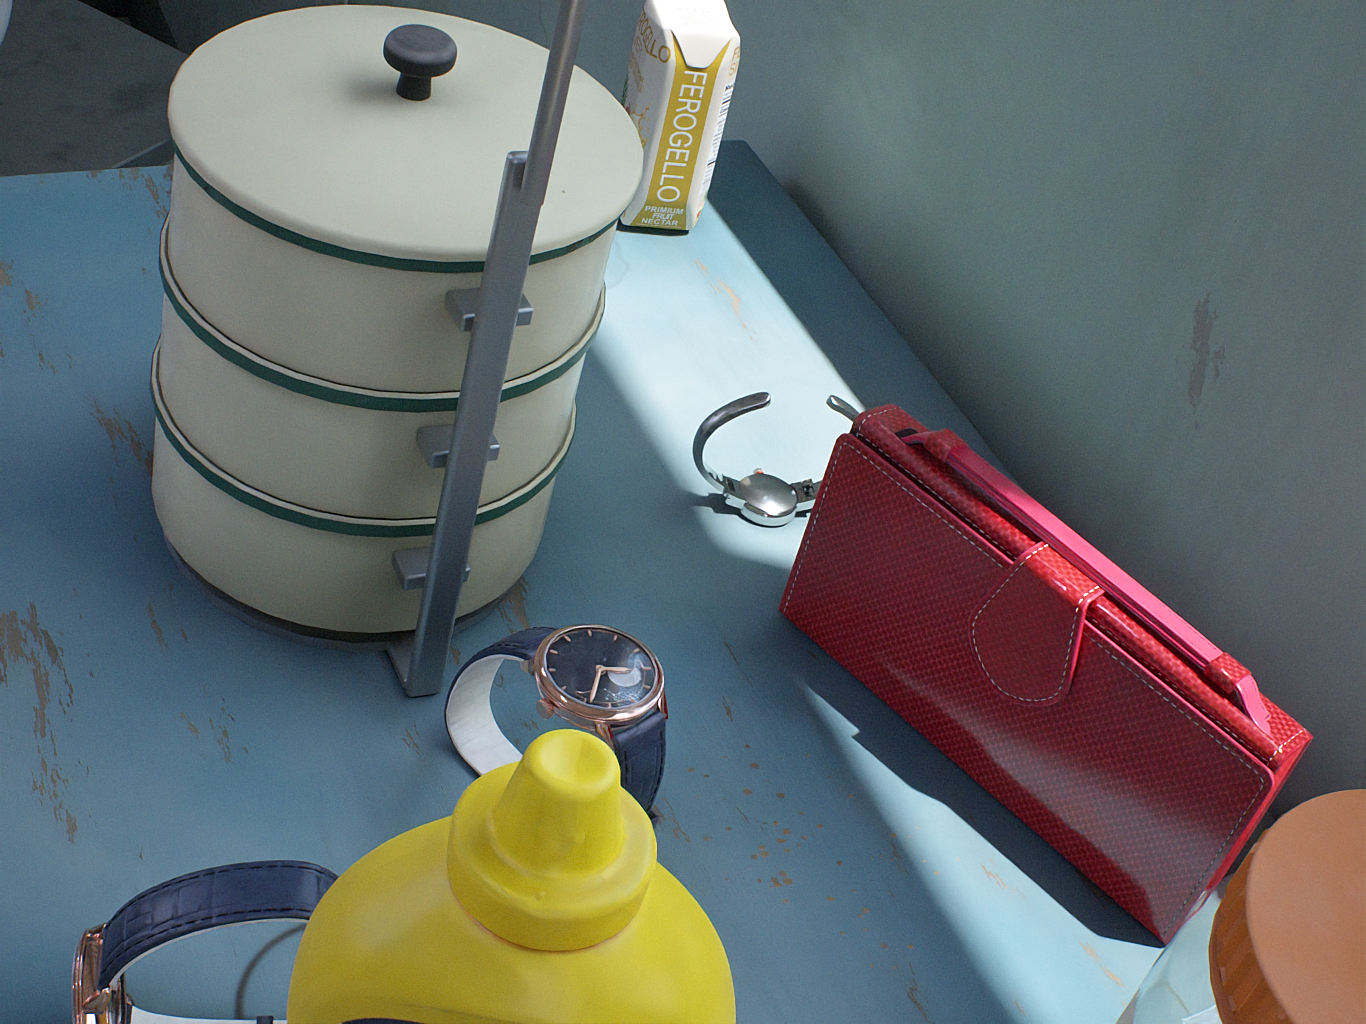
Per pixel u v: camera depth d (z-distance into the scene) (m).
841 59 0.901
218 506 0.596
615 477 0.726
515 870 0.356
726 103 0.829
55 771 0.560
